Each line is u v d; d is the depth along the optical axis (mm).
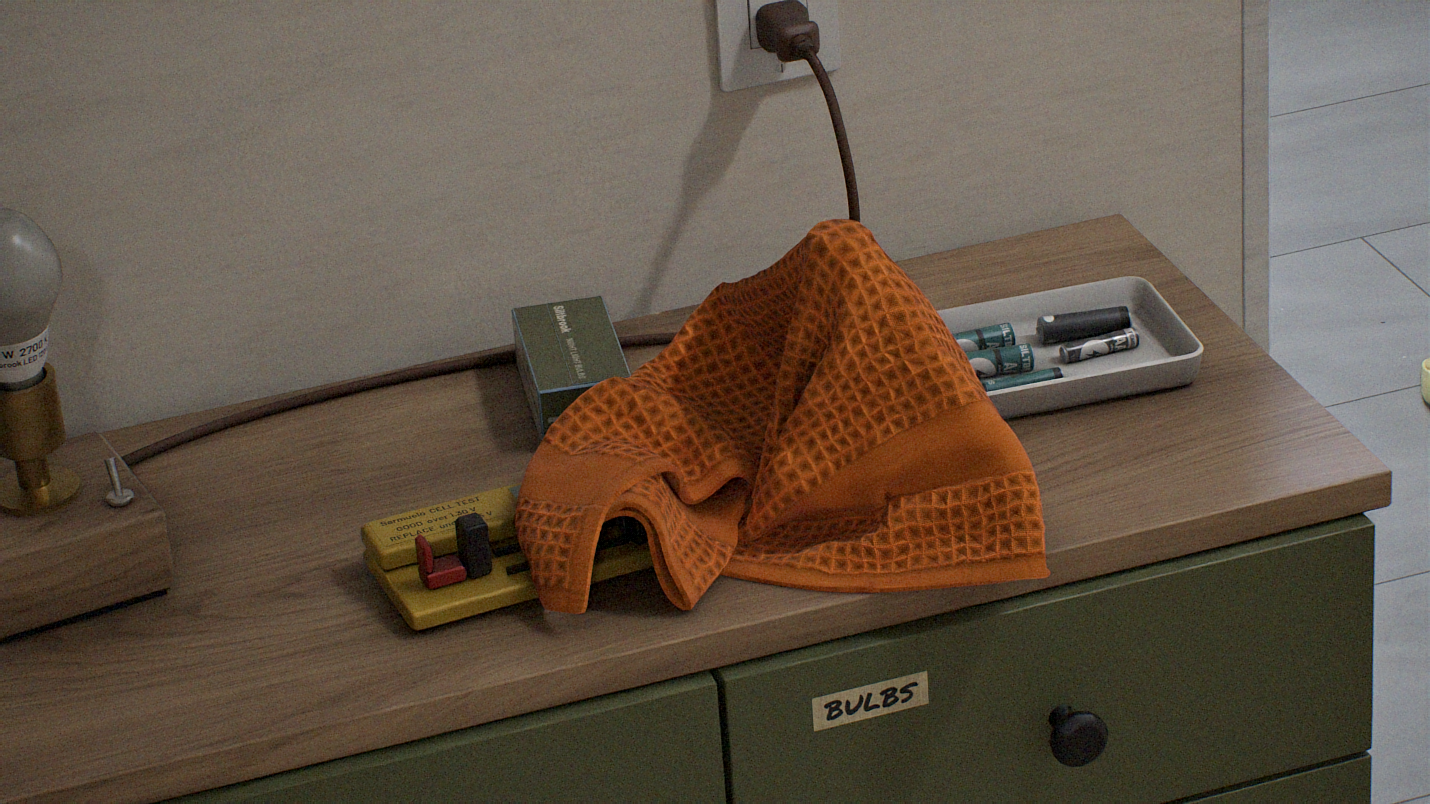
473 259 2182
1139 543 1965
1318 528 1997
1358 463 2005
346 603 1951
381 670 1894
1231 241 2342
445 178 2155
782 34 2140
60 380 2132
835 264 1921
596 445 1976
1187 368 2076
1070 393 2065
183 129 2092
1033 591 1959
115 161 2088
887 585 1924
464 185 2161
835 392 1932
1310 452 2018
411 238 2164
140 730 1861
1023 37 2235
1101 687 1987
